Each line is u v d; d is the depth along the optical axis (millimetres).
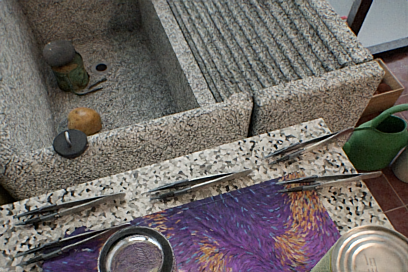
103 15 1123
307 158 465
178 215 427
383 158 1442
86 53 1126
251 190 443
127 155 545
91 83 1067
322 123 492
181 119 535
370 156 1434
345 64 605
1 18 721
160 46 984
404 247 301
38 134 740
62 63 989
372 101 1574
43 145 757
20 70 753
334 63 618
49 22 1088
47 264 393
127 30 1175
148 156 564
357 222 423
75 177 550
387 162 1482
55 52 1015
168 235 416
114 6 1110
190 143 570
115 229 411
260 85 705
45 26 1094
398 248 301
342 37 617
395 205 1441
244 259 402
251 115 593
